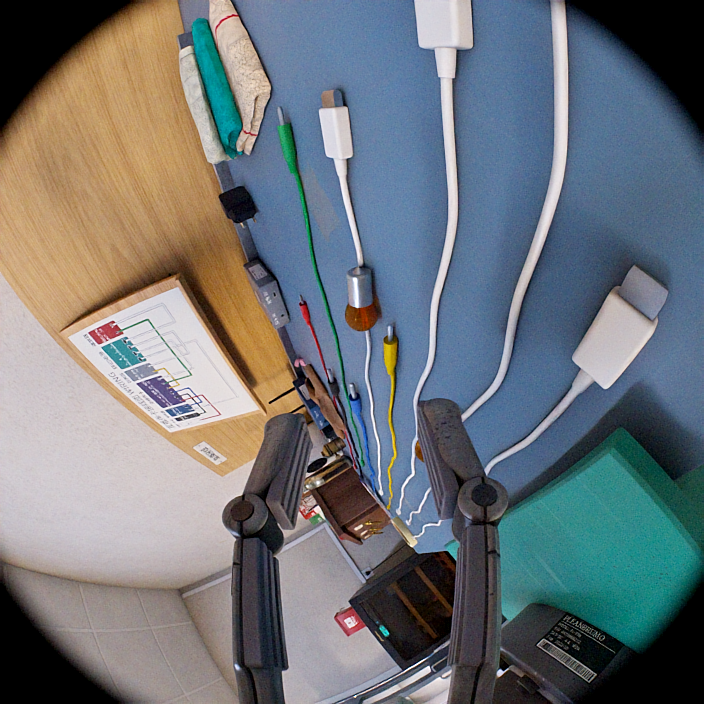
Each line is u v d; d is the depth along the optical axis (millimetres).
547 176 59
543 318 87
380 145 108
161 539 1134
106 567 1015
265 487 69
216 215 478
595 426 82
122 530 908
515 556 145
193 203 437
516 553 142
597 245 57
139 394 591
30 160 193
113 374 521
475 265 104
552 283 77
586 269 64
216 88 155
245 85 139
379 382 278
